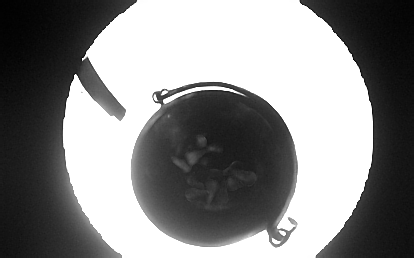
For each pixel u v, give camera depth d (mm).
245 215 194
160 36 148
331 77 131
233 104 297
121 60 180
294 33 94
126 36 98
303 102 281
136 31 101
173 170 446
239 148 490
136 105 466
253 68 234
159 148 317
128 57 181
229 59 223
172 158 386
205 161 422
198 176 366
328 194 282
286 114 370
